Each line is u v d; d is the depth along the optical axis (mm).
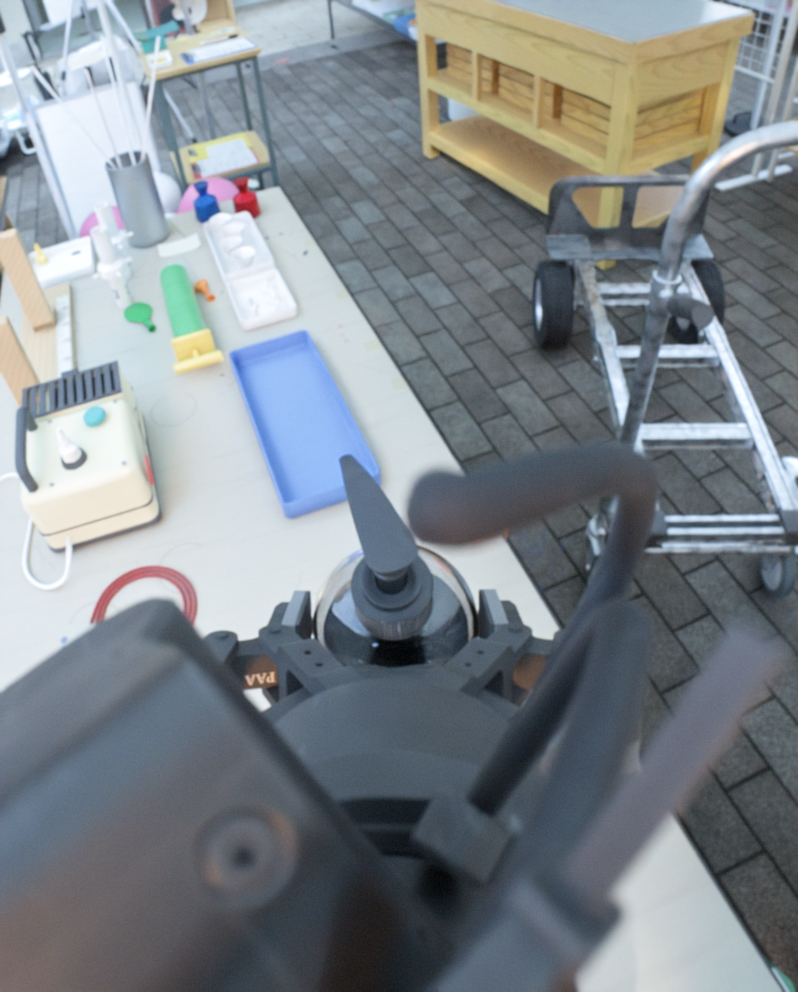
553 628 647
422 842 99
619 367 1489
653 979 425
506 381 1900
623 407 1402
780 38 3769
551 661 102
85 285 1259
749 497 1485
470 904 97
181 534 804
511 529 52
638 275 2179
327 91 3837
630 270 2201
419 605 235
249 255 1193
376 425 892
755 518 1149
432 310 2191
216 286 1190
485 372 1939
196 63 2183
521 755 94
